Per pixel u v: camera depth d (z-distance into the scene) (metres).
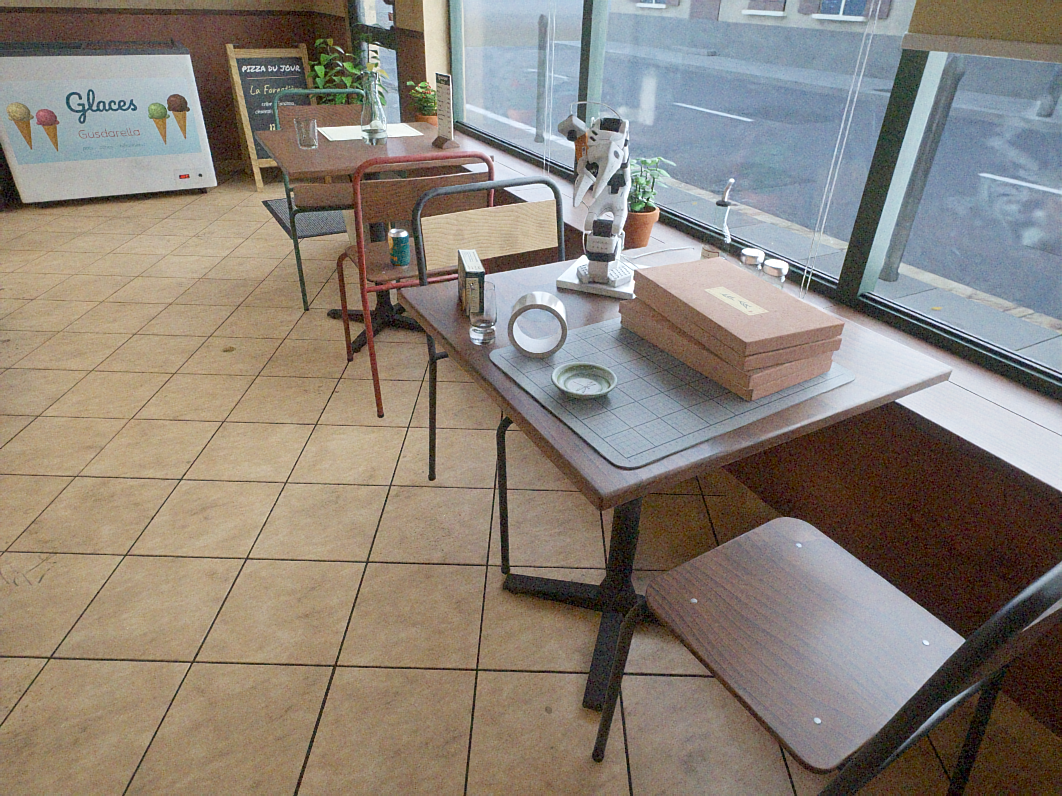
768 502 1.818
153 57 3.967
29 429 2.144
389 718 1.341
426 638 1.507
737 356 0.951
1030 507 1.218
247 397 2.346
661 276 1.132
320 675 1.419
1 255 3.431
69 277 3.219
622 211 1.246
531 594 1.599
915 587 1.470
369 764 1.261
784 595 1.050
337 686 1.398
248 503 1.874
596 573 1.689
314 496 1.908
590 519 1.860
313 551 1.725
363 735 1.309
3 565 1.653
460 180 1.992
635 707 1.378
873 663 0.948
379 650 1.476
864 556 1.574
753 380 0.948
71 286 3.121
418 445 2.133
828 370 1.055
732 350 0.959
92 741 1.283
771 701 0.892
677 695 1.404
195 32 4.548
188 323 2.828
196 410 2.266
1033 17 1.066
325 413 2.274
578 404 0.959
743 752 1.303
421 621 1.547
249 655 1.455
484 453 2.107
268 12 4.688
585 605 1.569
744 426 0.929
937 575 1.416
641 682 1.428
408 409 2.310
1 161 4.199
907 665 0.947
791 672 0.931
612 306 1.266
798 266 1.720
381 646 1.485
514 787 1.233
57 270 3.282
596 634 1.530
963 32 1.159
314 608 1.569
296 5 4.754
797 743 0.843
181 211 4.154
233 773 1.239
